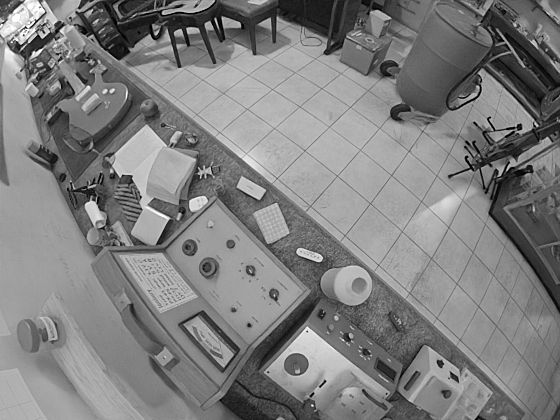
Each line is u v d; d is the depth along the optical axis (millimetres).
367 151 1649
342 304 623
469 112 1803
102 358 362
